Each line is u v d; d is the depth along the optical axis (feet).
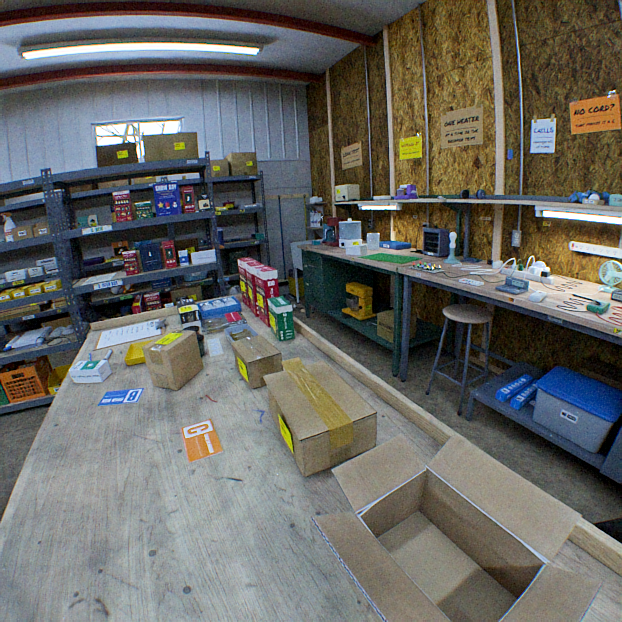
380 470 1.308
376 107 9.609
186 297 8.286
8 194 5.998
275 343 3.642
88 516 1.373
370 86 9.573
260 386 2.749
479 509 1.080
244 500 1.590
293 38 8.783
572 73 4.311
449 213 8.108
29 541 1.131
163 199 7.184
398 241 9.921
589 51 3.867
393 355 7.726
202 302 4.922
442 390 7.115
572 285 4.823
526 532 0.914
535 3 4.305
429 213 8.765
